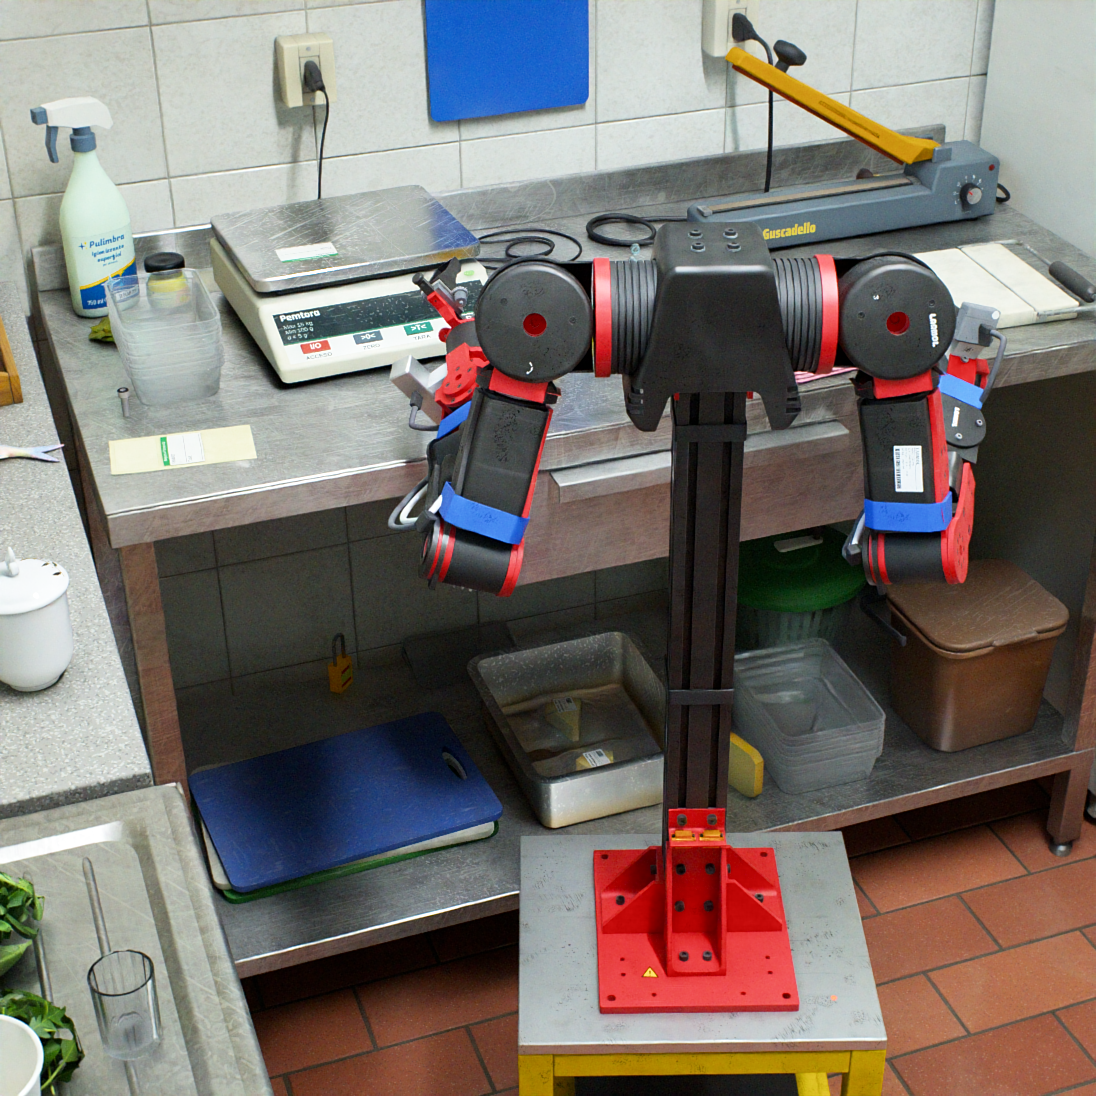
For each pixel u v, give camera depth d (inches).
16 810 58.15
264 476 77.45
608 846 81.32
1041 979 99.84
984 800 112.94
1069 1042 95.89
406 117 97.84
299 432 80.85
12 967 51.92
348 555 110.08
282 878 94.19
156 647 80.38
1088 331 88.80
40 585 61.04
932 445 63.31
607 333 61.11
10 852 55.93
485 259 97.32
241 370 86.34
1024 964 100.83
